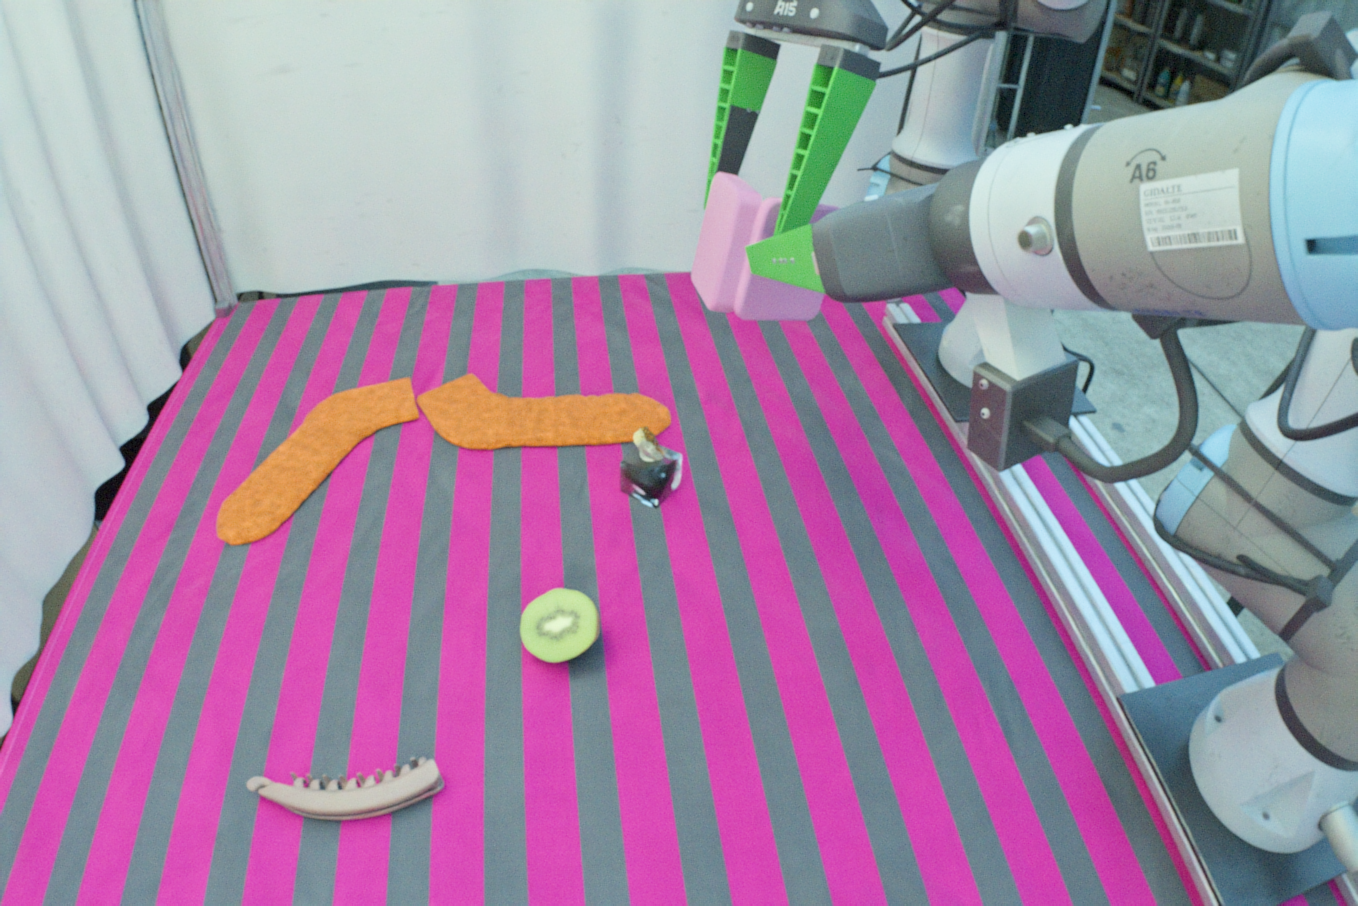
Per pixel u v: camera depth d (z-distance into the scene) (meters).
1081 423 0.740
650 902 0.419
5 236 0.525
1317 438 0.284
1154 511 0.444
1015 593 0.604
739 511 0.680
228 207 0.909
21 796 0.431
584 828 0.457
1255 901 0.354
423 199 0.927
